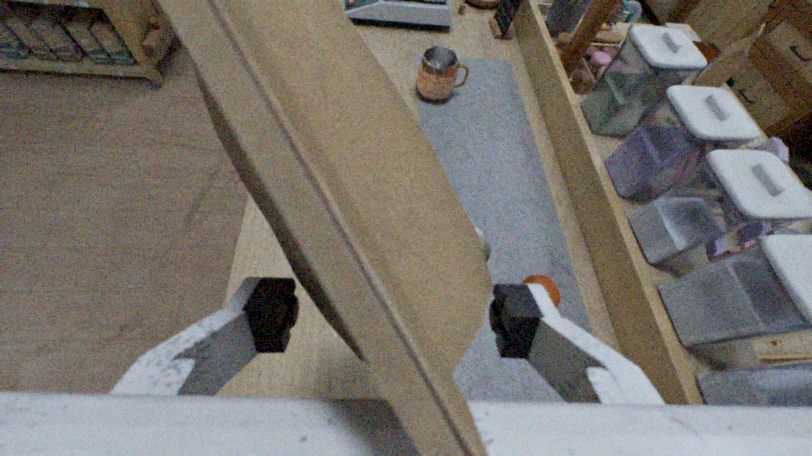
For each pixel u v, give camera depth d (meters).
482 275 0.102
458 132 0.726
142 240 1.437
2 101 1.722
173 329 1.278
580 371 0.084
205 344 0.082
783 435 0.057
